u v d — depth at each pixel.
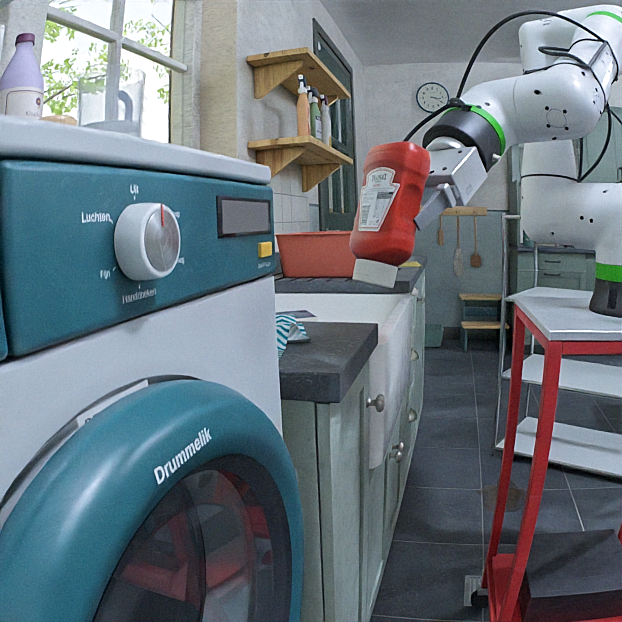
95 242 0.262
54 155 0.226
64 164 0.232
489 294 4.220
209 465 0.349
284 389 0.621
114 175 0.274
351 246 0.567
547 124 0.576
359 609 0.949
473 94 0.633
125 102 0.550
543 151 0.875
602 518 1.536
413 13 2.936
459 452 2.261
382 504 1.226
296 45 2.345
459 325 4.481
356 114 3.903
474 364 3.687
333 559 0.662
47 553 0.175
